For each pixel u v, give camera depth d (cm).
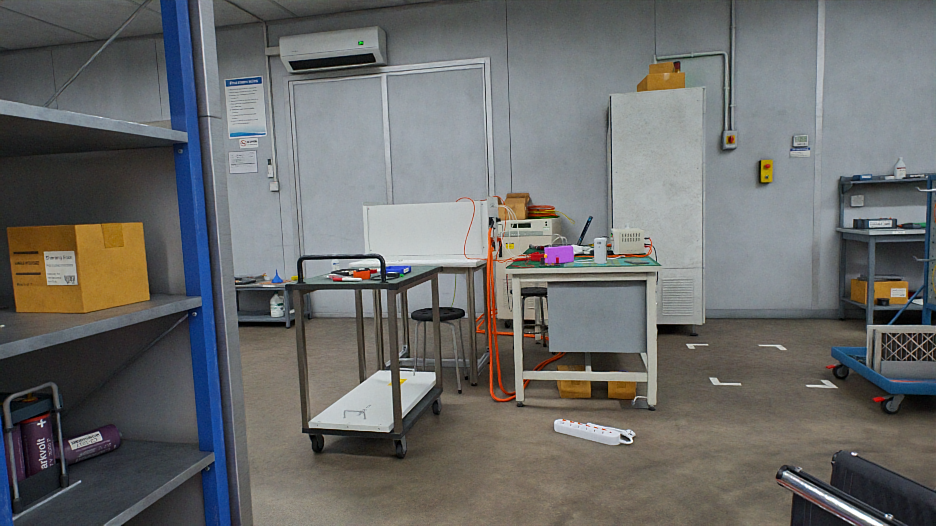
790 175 498.2
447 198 563.4
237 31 591.5
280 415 314.4
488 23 538.2
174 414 141.0
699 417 287.8
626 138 450.9
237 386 139.6
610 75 520.4
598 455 249.1
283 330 544.9
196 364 132.5
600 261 306.9
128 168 136.6
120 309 115.7
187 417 140.3
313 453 262.9
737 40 496.1
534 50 532.0
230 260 137.7
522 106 539.4
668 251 453.0
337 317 600.7
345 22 566.7
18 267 115.6
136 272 123.5
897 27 470.9
